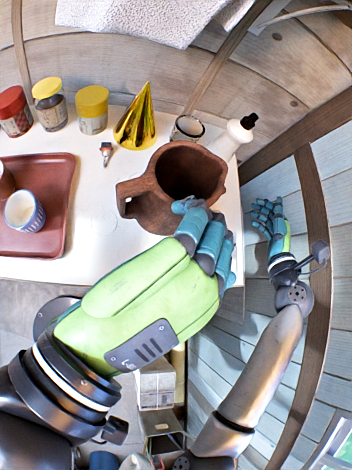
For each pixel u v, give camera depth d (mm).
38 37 124
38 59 183
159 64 287
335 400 236
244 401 192
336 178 336
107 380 75
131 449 853
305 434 254
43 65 207
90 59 240
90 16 58
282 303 270
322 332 339
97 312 80
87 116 302
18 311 821
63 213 323
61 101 264
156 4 60
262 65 267
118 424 113
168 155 261
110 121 387
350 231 306
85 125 327
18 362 55
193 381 988
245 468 366
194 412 922
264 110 413
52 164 324
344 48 130
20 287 854
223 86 350
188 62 284
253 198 646
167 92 376
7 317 779
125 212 292
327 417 228
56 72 244
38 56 175
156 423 792
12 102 196
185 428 1008
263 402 186
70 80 283
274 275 308
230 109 429
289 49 202
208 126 487
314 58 199
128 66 283
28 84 238
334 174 341
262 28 165
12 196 227
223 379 701
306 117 388
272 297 527
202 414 820
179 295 96
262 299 568
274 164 539
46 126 300
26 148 305
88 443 751
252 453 385
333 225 353
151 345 92
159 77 326
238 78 318
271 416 397
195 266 105
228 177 480
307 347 369
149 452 644
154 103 413
